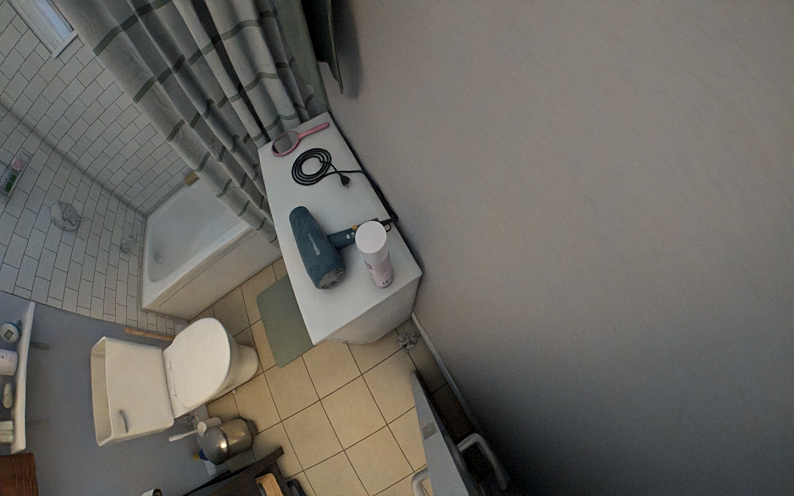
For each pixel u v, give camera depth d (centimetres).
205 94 49.9
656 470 8.9
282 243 54.6
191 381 71.3
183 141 52.6
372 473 95.7
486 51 12.4
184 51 34.2
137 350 63.0
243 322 126.1
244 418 103.0
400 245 54.3
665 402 8.3
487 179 19.4
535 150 13.1
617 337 11.7
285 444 99.4
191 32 31.7
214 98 49.1
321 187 61.2
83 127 48.0
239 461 91.9
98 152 61.5
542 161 13.0
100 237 66.6
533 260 18.1
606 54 6.3
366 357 120.9
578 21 6.6
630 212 8.6
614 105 7.2
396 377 116.8
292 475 92.4
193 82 43.6
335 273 45.5
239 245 111.5
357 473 95.5
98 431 33.5
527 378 27.9
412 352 122.1
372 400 111.8
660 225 7.1
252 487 63.4
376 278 43.5
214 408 103.0
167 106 42.9
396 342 124.3
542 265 17.3
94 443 30.1
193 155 58.0
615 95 6.9
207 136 56.5
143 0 20.8
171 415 65.9
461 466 27.8
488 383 47.8
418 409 47.4
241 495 55.9
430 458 23.6
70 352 35.0
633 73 5.7
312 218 51.5
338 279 48.1
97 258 62.2
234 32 39.7
